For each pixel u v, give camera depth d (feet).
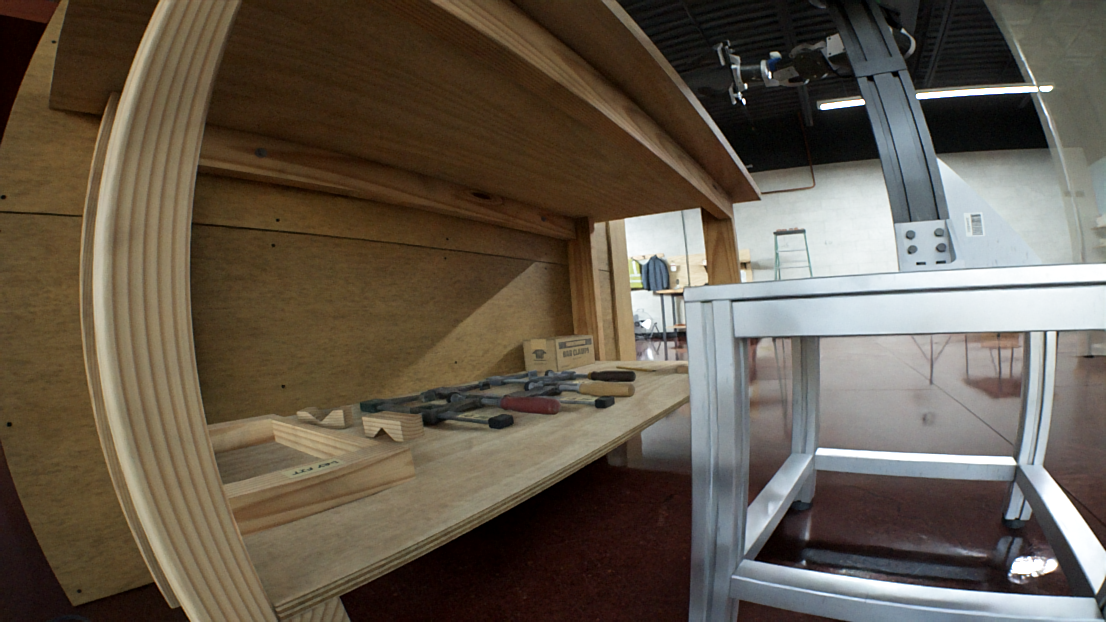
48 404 1.127
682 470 3.150
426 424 1.941
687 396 2.378
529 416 2.058
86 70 0.894
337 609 0.620
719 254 3.952
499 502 1.044
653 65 1.625
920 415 3.911
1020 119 13.561
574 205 4.104
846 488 2.464
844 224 18.550
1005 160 14.353
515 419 2.003
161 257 0.460
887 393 5.145
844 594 0.956
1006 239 1.112
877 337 14.548
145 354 0.442
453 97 1.816
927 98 15.579
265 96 1.495
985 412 3.642
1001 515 1.702
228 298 1.898
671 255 22.907
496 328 3.743
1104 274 0.584
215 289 1.837
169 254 0.470
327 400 2.377
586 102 1.561
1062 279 0.642
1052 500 1.161
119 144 0.387
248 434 1.503
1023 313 0.705
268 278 2.092
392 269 2.836
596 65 1.618
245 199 1.945
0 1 0.593
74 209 1.212
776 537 1.975
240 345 1.949
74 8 0.589
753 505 1.657
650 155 2.206
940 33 9.073
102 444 1.148
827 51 1.788
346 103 1.716
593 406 2.233
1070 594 0.952
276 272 2.132
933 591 0.869
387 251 2.799
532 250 4.228
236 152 1.754
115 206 0.397
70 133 1.121
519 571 1.823
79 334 1.269
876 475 2.593
